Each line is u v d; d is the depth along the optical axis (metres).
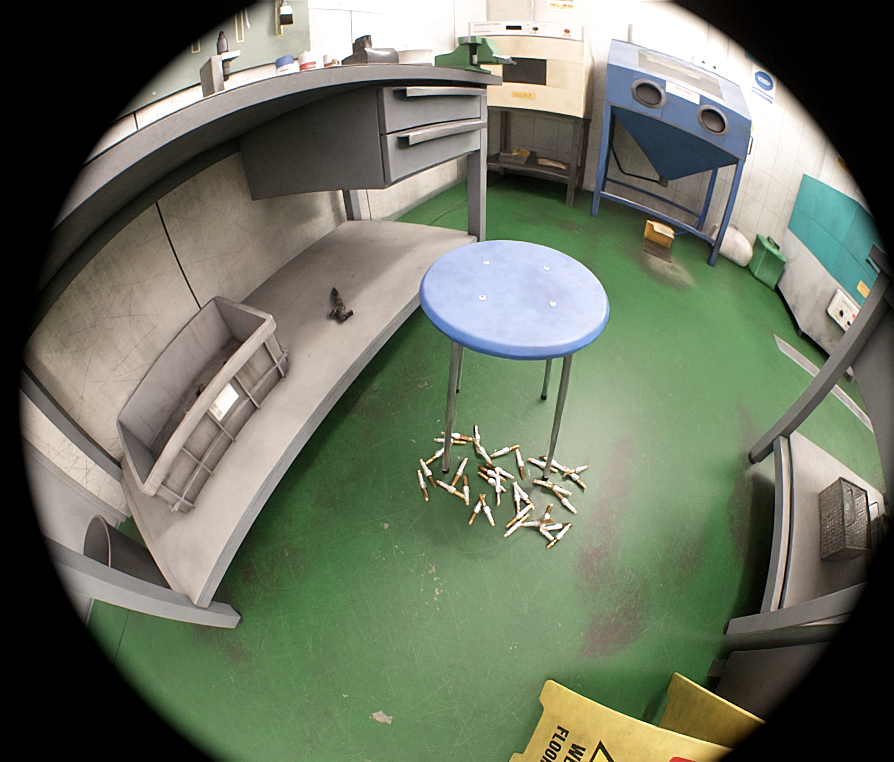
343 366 0.724
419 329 1.074
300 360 0.741
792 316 1.308
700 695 0.230
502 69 1.124
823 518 0.370
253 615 0.518
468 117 0.659
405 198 1.636
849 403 0.831
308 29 0.387
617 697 0.397
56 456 0.256
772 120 0.600
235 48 0.251
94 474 0.429
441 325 0.432
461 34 1.009
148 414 0.551
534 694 0.440
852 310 0.654
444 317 0.430
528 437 0.833
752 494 0.667
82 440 0.346
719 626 0.448
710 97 0.640
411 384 0.939
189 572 0.400
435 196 1.886
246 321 0.664
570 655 0.496
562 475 0.767
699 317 1.156
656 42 0.681
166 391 0.607
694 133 0.908
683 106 0.803
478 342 0.410
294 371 0.720
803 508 0.425
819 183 0.557
